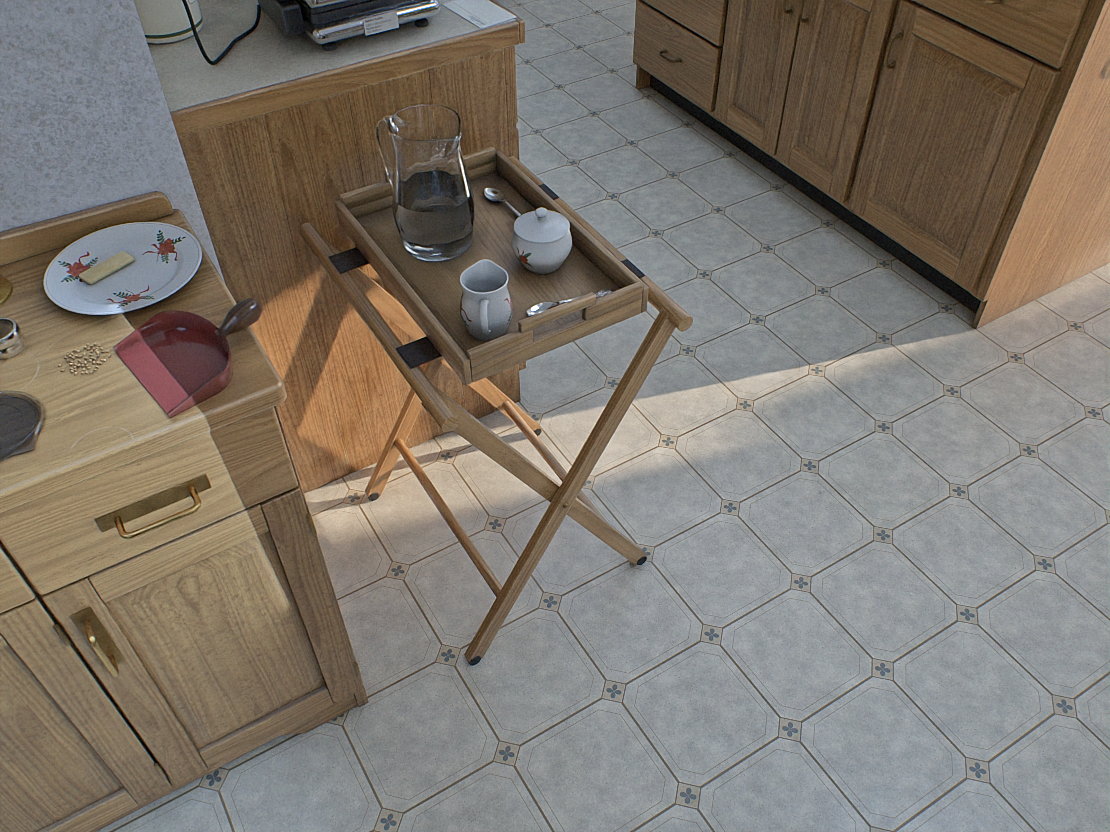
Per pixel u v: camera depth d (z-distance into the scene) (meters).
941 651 1.816
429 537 2.011
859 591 1.911
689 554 1.977
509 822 1.598
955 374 2.348
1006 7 2.003
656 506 2.066
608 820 1.599
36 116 1.219
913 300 2.548
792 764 1.664
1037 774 1.649
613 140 3.134
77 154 1.275
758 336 2.451
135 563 1.201
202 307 1.229
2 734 1.268
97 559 1.164
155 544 1.199
